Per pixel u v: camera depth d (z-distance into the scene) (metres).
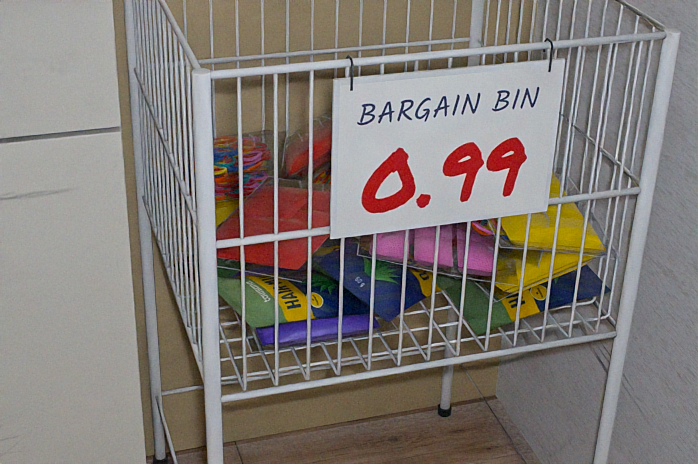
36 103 0.926
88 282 1.017
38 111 0.930
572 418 1.565
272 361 1.657
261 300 1.114
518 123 1.043
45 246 0.988
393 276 1.168
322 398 1.716
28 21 0.893
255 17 1.405
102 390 1.074
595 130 1.407
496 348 1.771
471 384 1.791
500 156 1.054
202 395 1.649
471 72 1.004
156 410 1.604
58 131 0.943
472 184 1.059
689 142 1.217
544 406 1.647
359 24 1.428
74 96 0.933
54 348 1.038
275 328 1.080
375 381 1.731
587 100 1.417
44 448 1.086
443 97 1.007
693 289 1.245
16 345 1.025
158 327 1.573
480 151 1.045
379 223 1.049
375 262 1.078
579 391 1.535
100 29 0.913
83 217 0.986
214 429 1.106
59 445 1.089
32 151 0.944
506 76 1.016
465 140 1.035
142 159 1.394
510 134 1.046
